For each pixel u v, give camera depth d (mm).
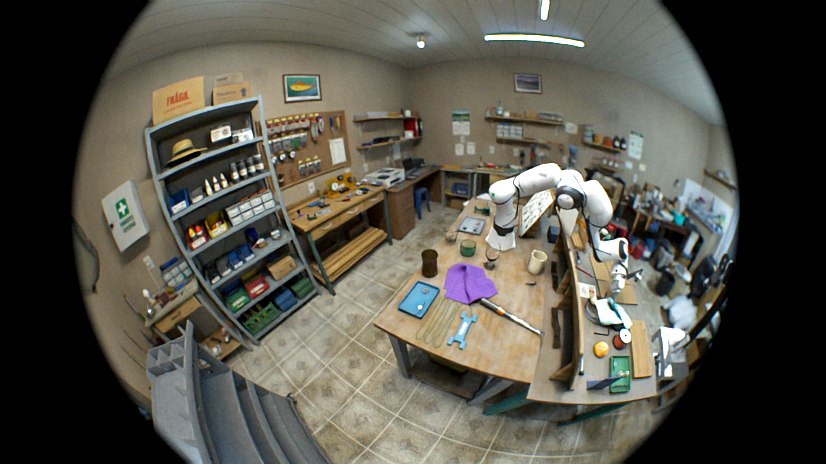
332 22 1059
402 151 3297
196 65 530
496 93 2370
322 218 1515
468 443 491
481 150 2936
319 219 1501
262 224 1503
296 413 586
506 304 645
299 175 1758
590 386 234
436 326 610
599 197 453
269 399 526
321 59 1556
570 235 1030
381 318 661
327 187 1914
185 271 741
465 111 2775
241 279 1267
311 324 1440
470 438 523
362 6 899
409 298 741
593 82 1374
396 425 673
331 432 578
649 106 818
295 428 439
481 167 2702
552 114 2030
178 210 607
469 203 1553
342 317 1537
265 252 1225
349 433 593
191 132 742
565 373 299
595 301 508
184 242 821
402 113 2916
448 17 1137
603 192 447
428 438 570
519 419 548
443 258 962
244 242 1351
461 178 3357
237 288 1226
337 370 1053
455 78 2584
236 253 1130
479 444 465
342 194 2020
